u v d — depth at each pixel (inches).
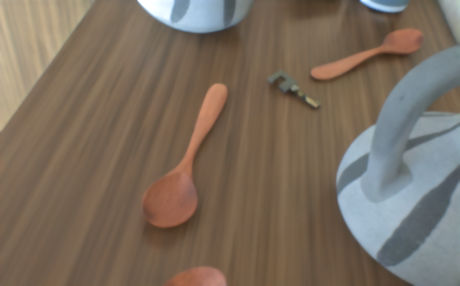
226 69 19.39
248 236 13.45
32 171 13.85
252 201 14.43
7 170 13.72
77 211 13.09
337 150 16.85
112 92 17.08
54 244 12.24
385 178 11.00
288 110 18.08
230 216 13.86
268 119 17.47
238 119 17.18
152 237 12.88
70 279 11.62
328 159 16.42
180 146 15.65
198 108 17.25
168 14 18.88
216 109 17.01
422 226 10.99
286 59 20.73
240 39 21.31
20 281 11.38
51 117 15.61
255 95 18.42
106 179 14.09
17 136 14.75
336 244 13.78
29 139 14.74
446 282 11.19
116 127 15.79
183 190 14.03
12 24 43.35
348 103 19.08
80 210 13.13
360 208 12.16
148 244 12.70
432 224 10.90
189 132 16.22
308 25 23.35
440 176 11.03
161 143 15.60
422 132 11.95
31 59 46.51
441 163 11.13
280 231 13.78
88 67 17.91
